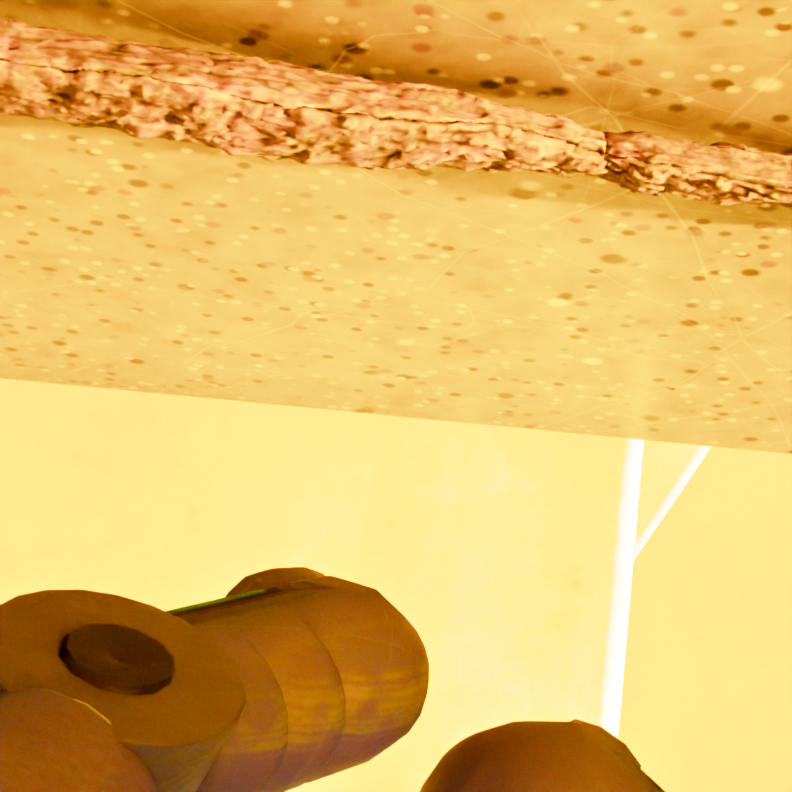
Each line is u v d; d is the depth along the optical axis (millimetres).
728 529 975
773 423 291
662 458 400
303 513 322
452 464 326
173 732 69
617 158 198
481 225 231
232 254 247
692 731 931
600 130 205
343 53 194
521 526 322
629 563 321
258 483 324
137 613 76
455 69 195
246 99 189
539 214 227
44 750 65
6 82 186
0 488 322
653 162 198
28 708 67
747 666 945
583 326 260
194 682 73
